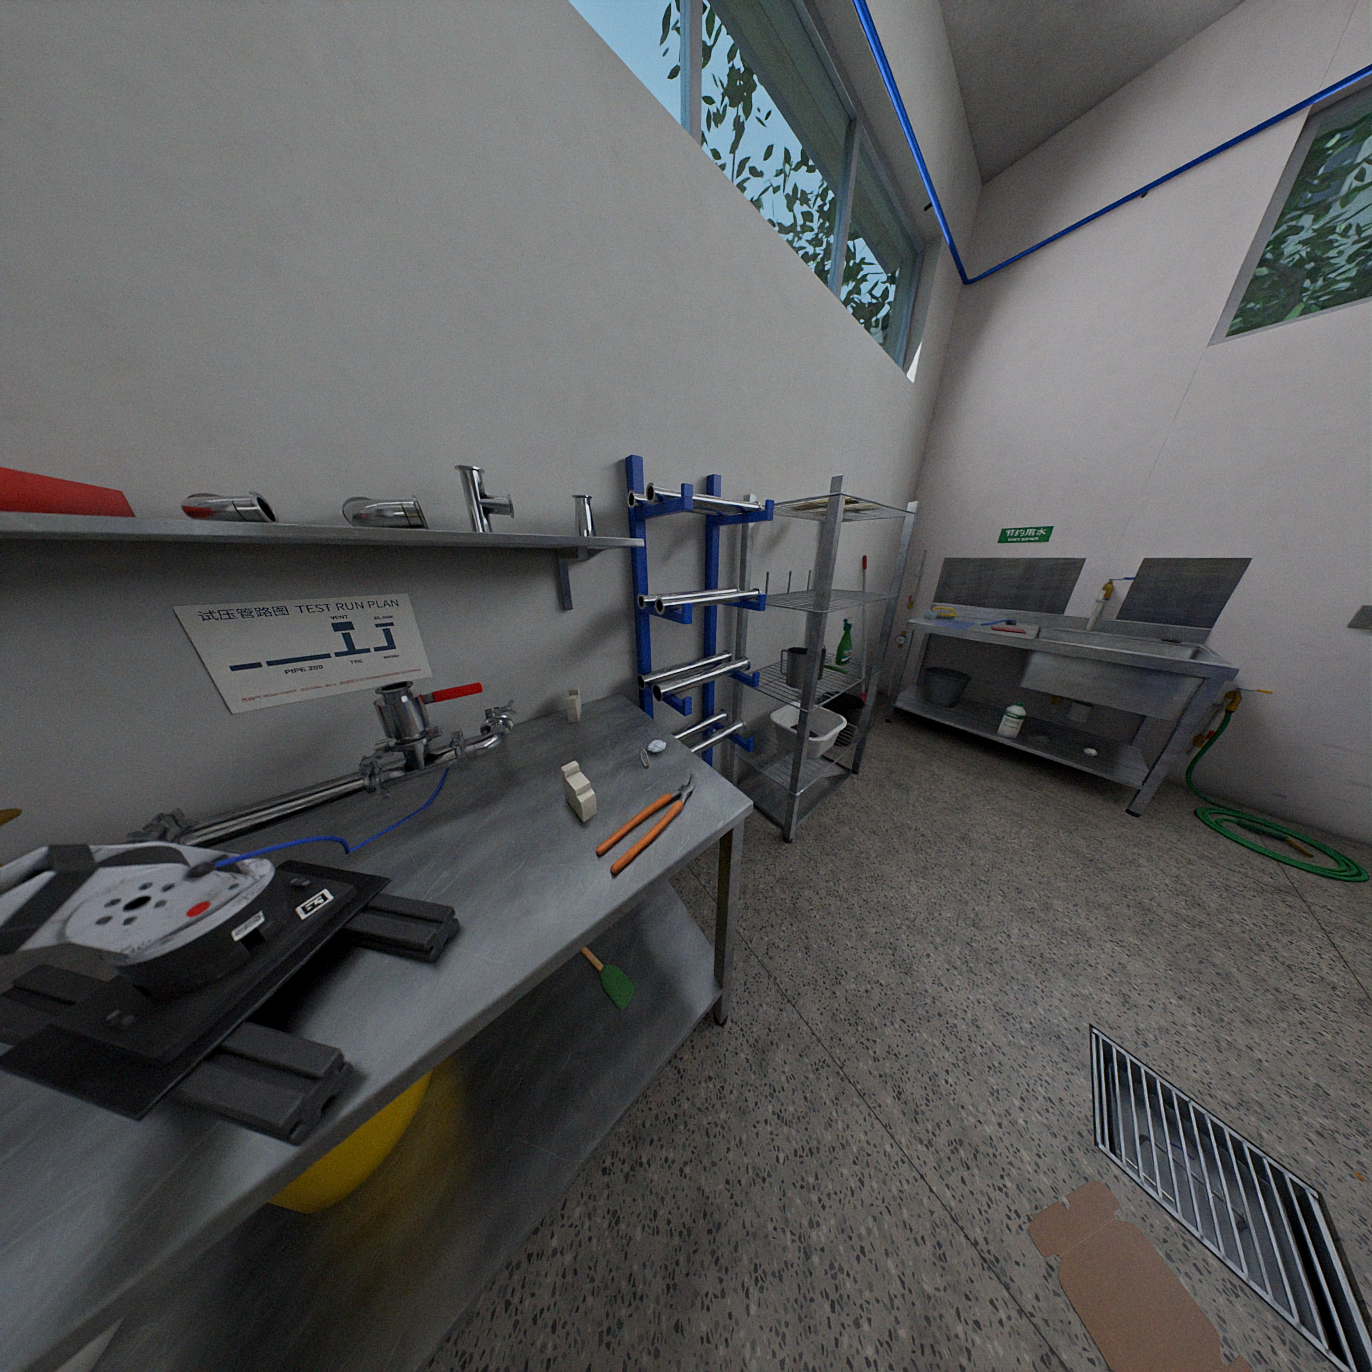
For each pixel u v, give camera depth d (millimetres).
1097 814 1515
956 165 1613
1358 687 1306
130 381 427
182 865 285
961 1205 602
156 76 391
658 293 836
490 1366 482
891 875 1225
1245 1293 530
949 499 2242
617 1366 482
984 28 1299
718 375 1019
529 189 629
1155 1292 530
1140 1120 735
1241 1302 523
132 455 440
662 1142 667
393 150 515
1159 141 1417
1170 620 1625
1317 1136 673
